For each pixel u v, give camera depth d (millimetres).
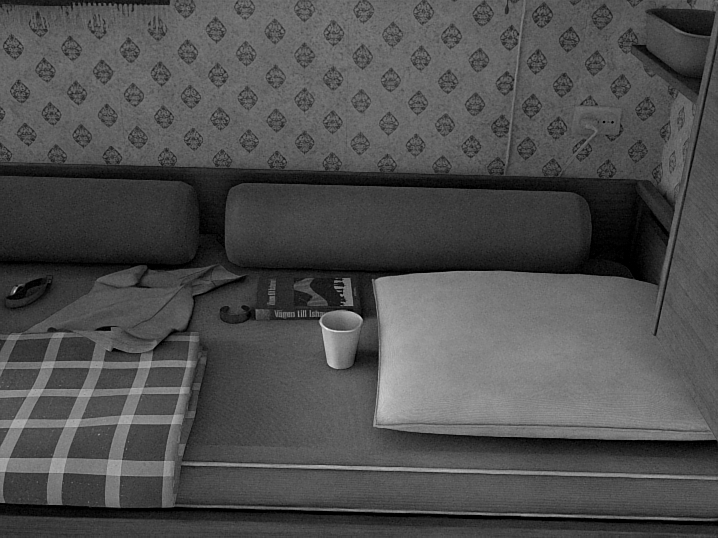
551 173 2029
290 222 1839
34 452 1294
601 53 1901
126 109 1970
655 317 1163
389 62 1915
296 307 1738
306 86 1942
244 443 1384
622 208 2019
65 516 1378
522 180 1990
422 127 1982
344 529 1380
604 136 1987
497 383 1367
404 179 1992
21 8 1871
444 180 1992
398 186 2000
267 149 2010
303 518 1387
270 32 1888
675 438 1360
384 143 2000
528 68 1918
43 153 2020
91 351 1534
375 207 1848
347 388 1531
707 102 1013
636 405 1348
